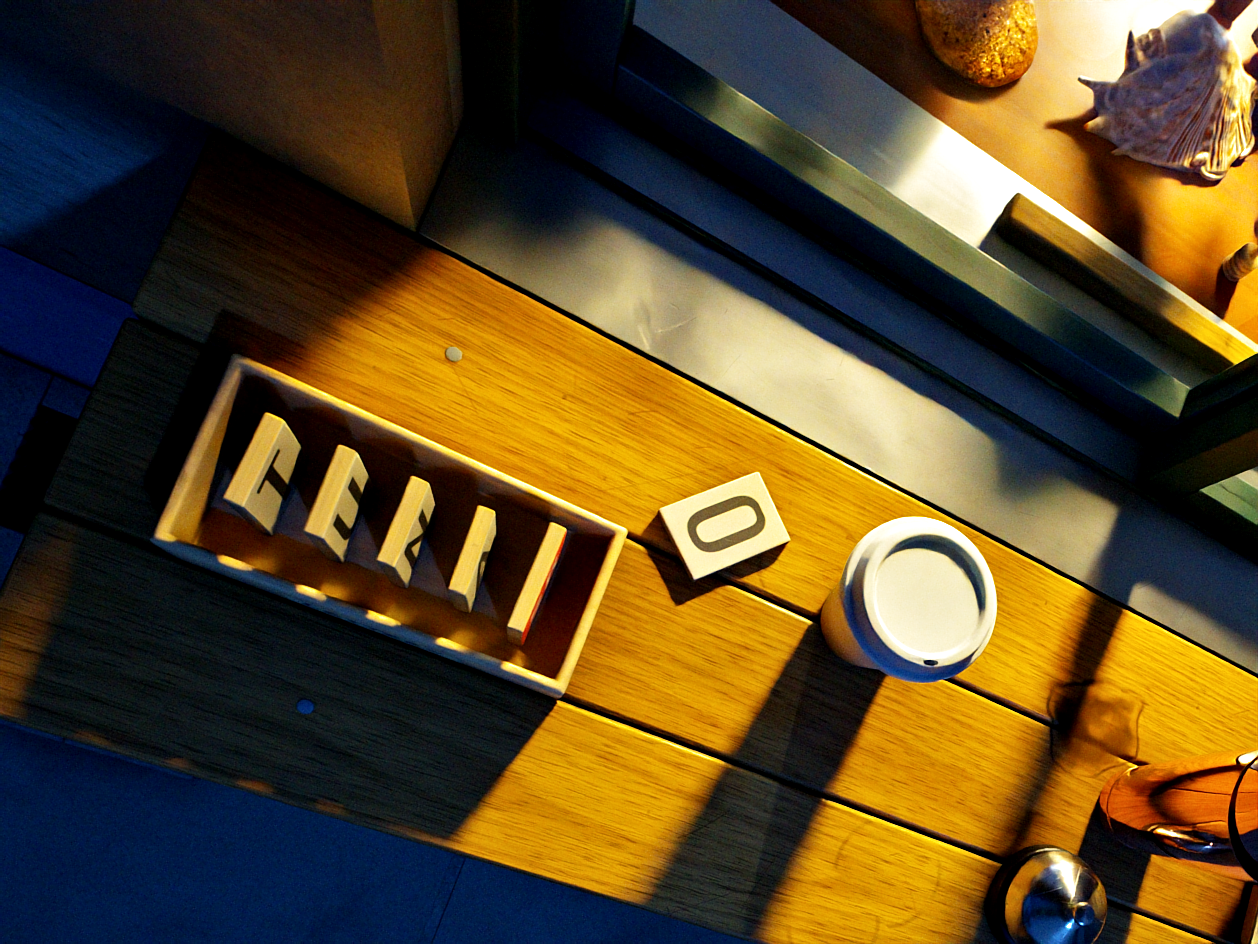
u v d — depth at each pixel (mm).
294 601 554
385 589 571
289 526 551
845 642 629
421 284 578
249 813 1349
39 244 802
